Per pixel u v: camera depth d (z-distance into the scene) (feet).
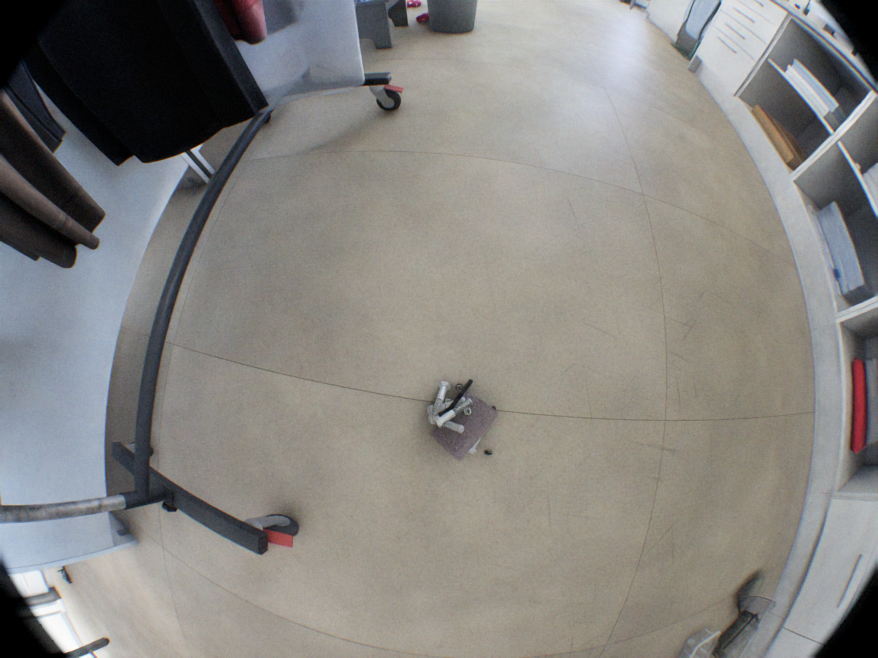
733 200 2.133
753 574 1.035
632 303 1.812
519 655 1.154
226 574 1.311
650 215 2.017
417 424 1.644
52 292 0.762
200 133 0.970
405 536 1.463
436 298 1.840
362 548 1.437
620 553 1.360
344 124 2.330
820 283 1.510
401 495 1.533
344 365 1.739
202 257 1.990
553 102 2.408
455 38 2.888
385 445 1.613
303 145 2.275
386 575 1.385
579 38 3.079
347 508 1.509
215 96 0.725
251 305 1.857
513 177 2.096
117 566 1.103
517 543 1.434
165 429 1.607
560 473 1.544
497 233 1.958
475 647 1.199
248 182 2.187
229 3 0.440
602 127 2.315
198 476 1.524
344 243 1.961
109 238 1.248
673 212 2.035
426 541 1.453
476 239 1.947
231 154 1.434
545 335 1.766
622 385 1.669
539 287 1.849
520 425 1.630
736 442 1.491
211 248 2.009
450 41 2.853
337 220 2.016
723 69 2.201
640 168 2.167
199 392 1.692
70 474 0.769
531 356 1.734
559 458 1.569
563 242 1.937
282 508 1.496
